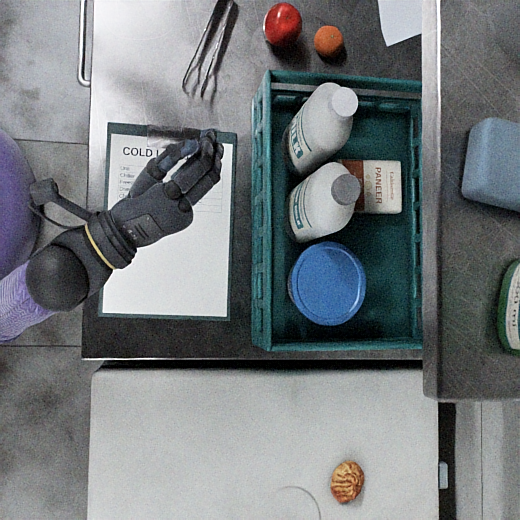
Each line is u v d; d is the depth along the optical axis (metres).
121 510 0.897
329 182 0.763
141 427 0.910
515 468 0.977
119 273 0.923
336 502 0.961
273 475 0.944
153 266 0.933
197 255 0.947
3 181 1.537
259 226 0.898
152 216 0.586
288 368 0.982
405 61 1.043
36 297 0.593
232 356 0.953
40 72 1.747
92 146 0.932
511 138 0.460
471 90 0.495
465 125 0.491
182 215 0.588
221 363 1.036
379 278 0.992
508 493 0.994
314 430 0.961
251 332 0.947
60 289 0.587
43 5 1.761
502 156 0.458
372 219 0.996
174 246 0.941
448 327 0.477
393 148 1.011
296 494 0.950
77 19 1.777
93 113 0.935
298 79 0.858
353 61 1.025
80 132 1.759
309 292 0.862
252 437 0.942
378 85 0.882
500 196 0.459
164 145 0.945
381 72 1.033
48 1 1.764
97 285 0.612
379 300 0.990
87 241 0.593
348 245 0.985
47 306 0.597
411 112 0.996
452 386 0.475
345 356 0.989
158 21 0.964
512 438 0.988
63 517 1.685
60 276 0.586
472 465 1.109
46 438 1.689
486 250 0.488
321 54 0.998
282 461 0.948
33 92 1.740
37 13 1.756
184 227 0.603
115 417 0.904
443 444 1.221
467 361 0.479
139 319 0.929
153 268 0.933
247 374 0.948
